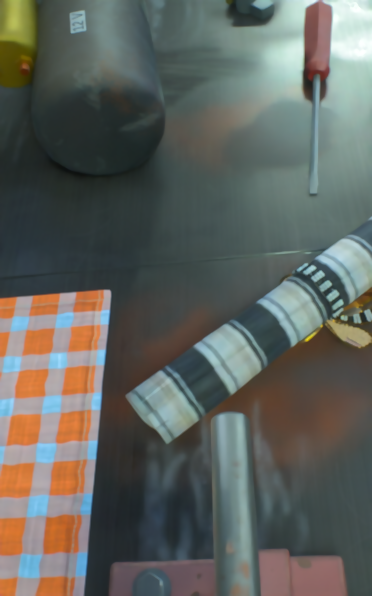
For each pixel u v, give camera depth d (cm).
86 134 47.0
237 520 15.8
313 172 48.8
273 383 39.3
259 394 38.9
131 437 38.4
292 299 37.2
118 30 47.9
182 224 48.3
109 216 49.9
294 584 31.4
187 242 47.2
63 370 41.7
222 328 37.3
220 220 48.0
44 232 49.9
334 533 33.5
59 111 44.9
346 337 39.9
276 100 55.5
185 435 38.0
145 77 46.2
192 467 36.8
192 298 44.0
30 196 52.6
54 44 46.8
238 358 36.0
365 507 34.1
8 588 34.0
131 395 35.7
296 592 31.2
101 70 44.1
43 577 34.1
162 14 66.6
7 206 52.3
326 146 51.2
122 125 46.8
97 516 35.9
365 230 39.4
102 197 51.3
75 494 36.6
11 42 47.6
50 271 47.4
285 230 46.5
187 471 36.7
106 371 41.5
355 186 48.1
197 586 32.0
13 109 60.2
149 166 52.7
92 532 35.4
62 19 48.5
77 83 43.9
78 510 36.0
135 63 46.1
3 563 34.9
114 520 35.6
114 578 32.8
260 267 44.8
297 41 60.3
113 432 38.8
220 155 52.3
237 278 44.5
